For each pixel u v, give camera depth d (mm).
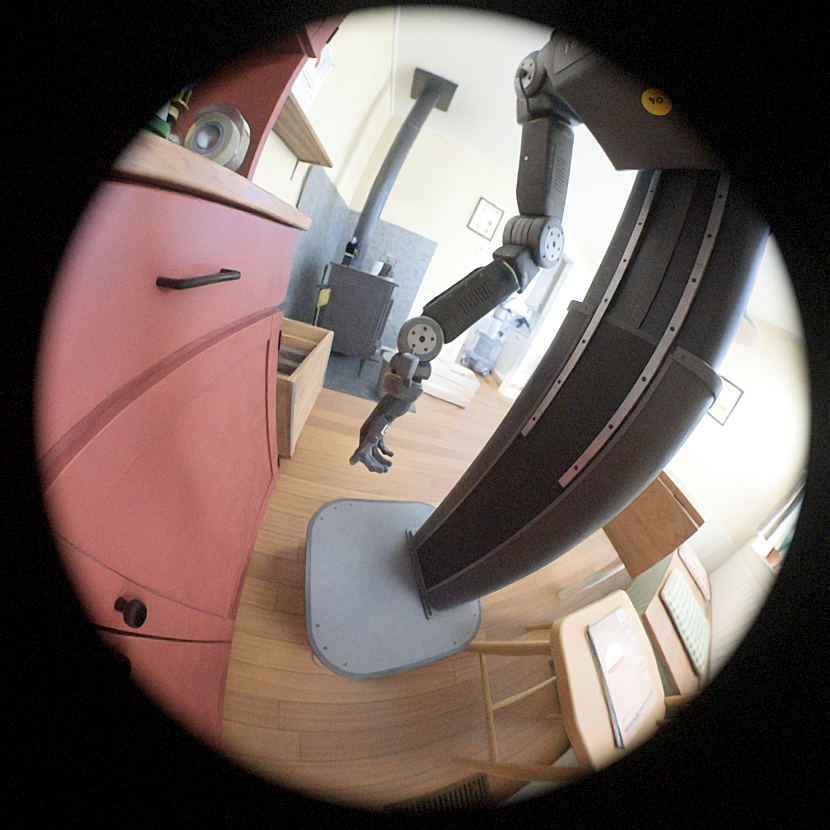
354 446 1060
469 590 302
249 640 274
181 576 138
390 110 871
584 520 180
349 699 256
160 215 52
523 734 198
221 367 227
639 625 234
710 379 83
